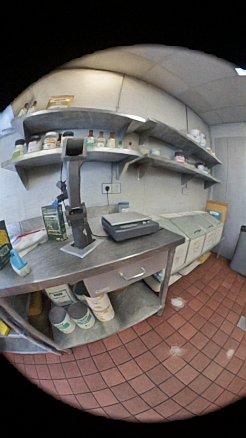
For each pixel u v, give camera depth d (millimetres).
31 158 310
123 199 1062
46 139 330
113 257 393
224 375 233
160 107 811
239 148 1158
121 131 728
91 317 597
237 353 386
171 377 344
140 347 619
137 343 654
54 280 254
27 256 308
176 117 985
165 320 891
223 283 1299
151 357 531
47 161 460
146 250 451
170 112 907
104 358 472
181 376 340
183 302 1090
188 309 995
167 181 1300
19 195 457
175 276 1354
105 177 880
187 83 457
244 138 991
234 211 1623
